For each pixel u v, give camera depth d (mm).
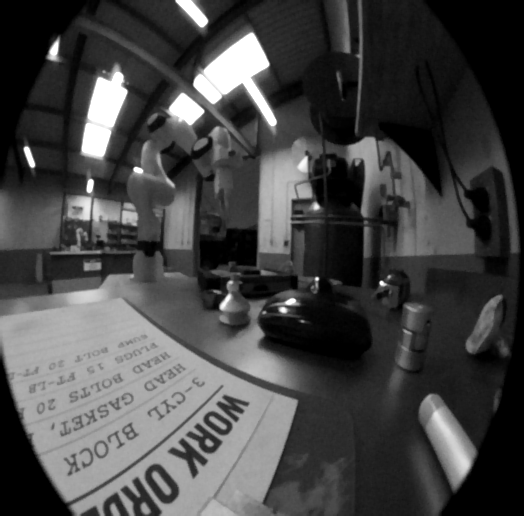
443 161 193
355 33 263
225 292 283
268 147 3913
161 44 1705
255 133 3923
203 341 138
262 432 56
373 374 89
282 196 3786
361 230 955
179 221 5821
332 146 3117
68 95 968
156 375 78
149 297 237
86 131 2356
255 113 3911
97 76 1332
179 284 363
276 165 3827
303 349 134
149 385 68
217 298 232
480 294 91
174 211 6010
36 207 1860
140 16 920
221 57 2495
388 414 54
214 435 52
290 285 359
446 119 135
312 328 127
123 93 2253
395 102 218
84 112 1842
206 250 8396
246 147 3540
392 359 99
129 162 4640
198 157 563
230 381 87
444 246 233
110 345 87
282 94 3509
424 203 330
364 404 67
